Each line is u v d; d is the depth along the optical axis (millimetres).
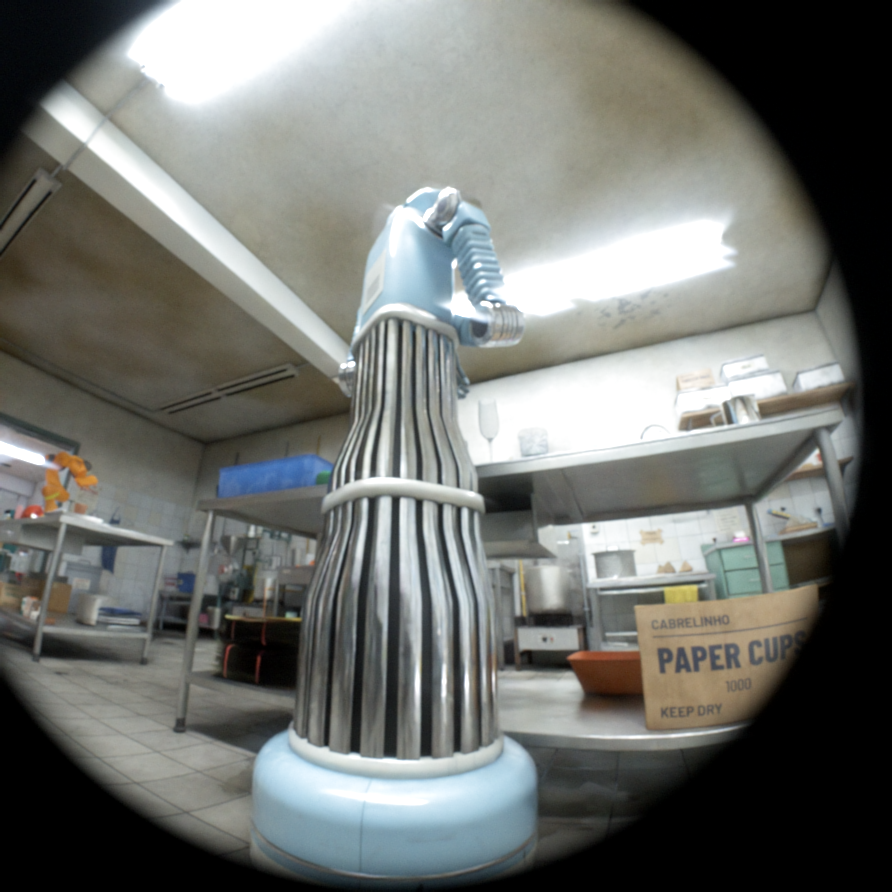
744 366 3263
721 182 2356
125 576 5292
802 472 2796
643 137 2174
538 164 2403
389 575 621
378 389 810
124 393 5307
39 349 4340
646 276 3192
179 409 5570
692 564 3165
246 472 1585
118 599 2639
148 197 2338
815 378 2918
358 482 694
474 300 882
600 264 3114
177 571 6025
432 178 2532
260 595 4539
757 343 3524
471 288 895
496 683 625
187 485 6492
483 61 1893
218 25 1681
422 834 415
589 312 3638
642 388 3925
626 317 3671
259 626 1388
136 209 2409
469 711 551
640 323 3737
